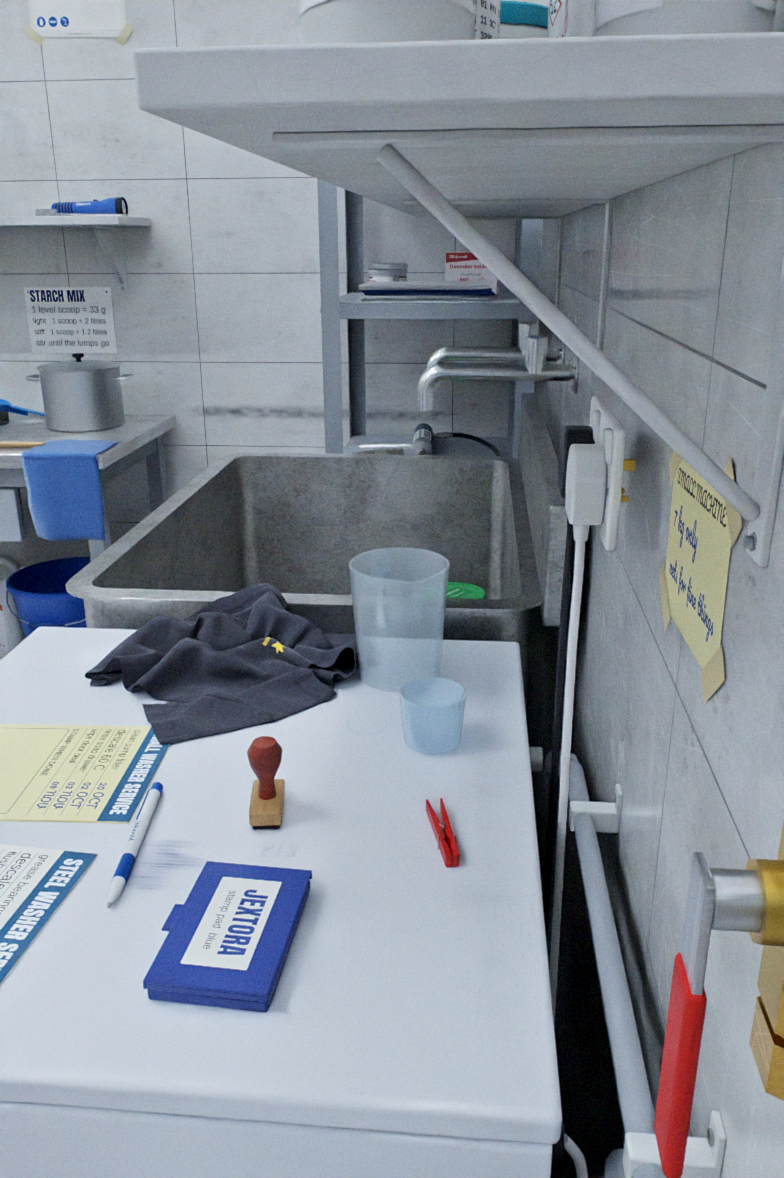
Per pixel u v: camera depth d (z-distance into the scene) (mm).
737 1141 427
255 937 566
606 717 876
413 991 545
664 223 658
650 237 712
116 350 2220
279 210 2082
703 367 532
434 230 2066
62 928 597
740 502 404
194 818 711
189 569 1513
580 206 1120
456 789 747
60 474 1818
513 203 935
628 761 748
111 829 698
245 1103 482
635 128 351
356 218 2028
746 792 427
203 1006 535
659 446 655
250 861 661
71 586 1110
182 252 2132
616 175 608
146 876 646
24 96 2051
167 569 1405
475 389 2175
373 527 1819
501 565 1806
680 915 552
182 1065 497
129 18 1979
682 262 595
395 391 2194
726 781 461
